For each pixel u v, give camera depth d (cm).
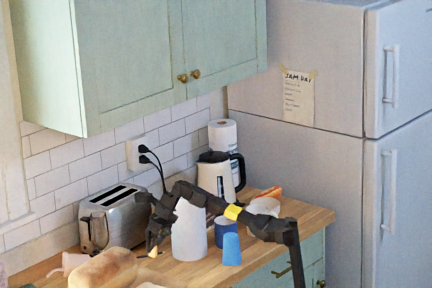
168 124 345.9
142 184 340.8
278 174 359.7
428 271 378.8
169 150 349.1
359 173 332.2
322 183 345.6
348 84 324.1
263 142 360.2
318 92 334.4
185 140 355.4
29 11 272.8
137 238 311.4
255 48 329.0
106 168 324.4
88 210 301.7
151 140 340.1
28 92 285.3
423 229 367.3
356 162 331.7
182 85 300.6
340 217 344.3
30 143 295.3
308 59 333.1
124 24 275.9
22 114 291.2
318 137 340.5
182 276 292.0
